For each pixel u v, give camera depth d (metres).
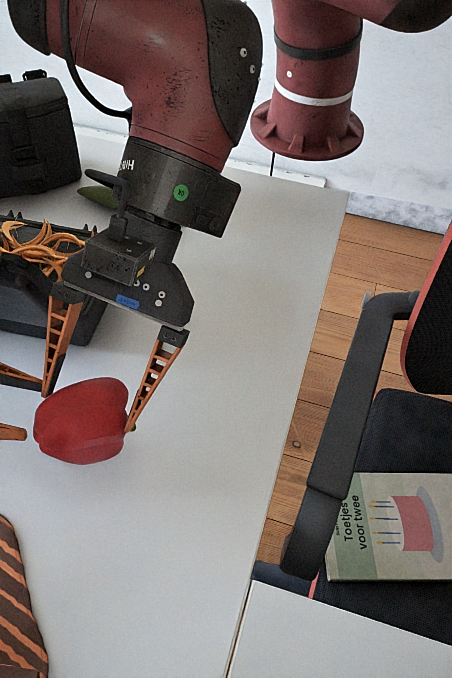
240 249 0.787
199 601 0.493
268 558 1.230
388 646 0.477
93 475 0.563
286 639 0.477
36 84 0.766
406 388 1.536
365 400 0.627
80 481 0.558
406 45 1.530
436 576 0.715
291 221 0.831
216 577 0.507
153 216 0.444
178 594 0.496
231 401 0.626
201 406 0.620
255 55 0.419
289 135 0.939
